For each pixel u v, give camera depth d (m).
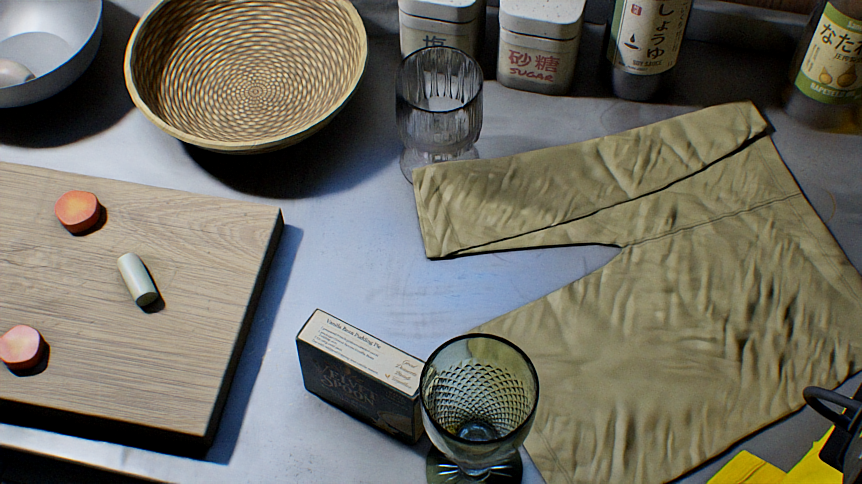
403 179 1.056
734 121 1.084
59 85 1.056
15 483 1.080
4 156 1.071
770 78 1.125
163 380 0.912
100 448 0.909
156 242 0.984
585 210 1.029
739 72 1.129
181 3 1.110
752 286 0.988
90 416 0.898
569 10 1.031
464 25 1.057
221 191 1.049
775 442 0.913
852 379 0.944
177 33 1.115
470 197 1.035
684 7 1.003
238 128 1.084
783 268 0.999
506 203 1.033
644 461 0.899
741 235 1.017
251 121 1.089
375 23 1.165
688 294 0.984
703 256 1.005
